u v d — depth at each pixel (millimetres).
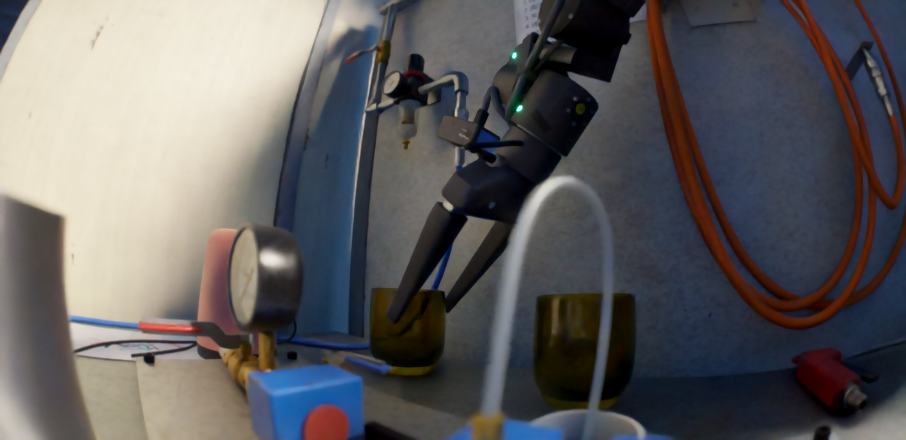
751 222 254
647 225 319
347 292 607
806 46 213
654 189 320
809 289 202
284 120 515
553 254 373
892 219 134
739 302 249
